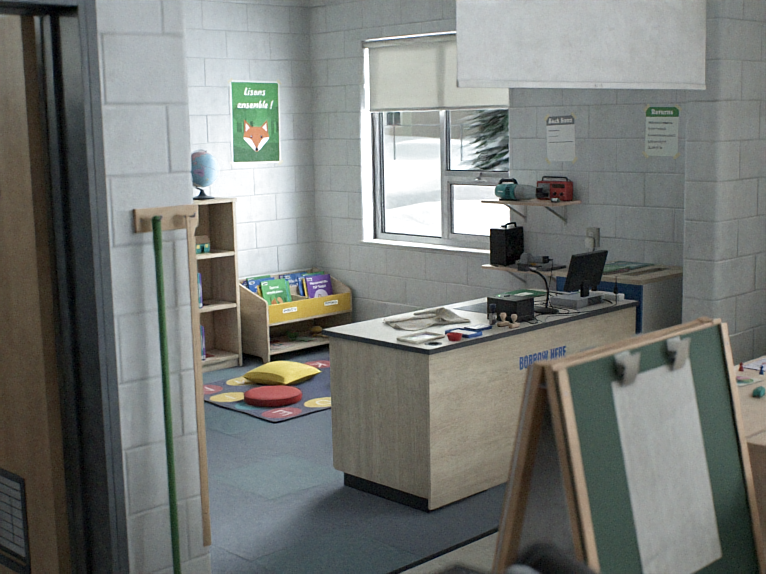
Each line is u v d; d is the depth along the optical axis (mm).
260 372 7220
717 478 2499
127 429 3198
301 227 8523
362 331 5089
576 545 2157
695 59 5158
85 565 3281
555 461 2354
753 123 5620
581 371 2201
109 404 3133
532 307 5254
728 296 5607
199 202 7444
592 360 2230
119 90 3075
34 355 3267
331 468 5483
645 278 5860
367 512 4856
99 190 3046
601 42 4625
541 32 4340
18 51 3111
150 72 3139
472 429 4927
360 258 8290
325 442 5928
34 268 3200
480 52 4101
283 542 4530
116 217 3107
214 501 5038
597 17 4589
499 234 6937
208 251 7675
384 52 7944
